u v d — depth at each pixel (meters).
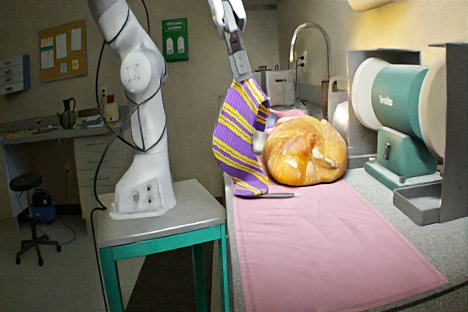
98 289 2.124
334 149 0.659
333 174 0.662
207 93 3.298
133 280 2.251
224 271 0.970
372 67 0.751
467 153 0.428
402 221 0.473
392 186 0.589
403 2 0.944
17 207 2.931
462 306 0.264
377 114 0.682
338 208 0.549
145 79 0.888
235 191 0.646
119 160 2.789
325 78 1.873
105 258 0.831
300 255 0.421
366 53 0.812
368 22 1.238
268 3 3.090
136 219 0.954
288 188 0.663
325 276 0.369
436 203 0.506
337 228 0.481
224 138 0.638
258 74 2.651
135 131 0.982
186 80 3.270
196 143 3.366
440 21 0.753
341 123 0.928
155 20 3.165
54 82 3.194
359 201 0.566
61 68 3.164
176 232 0.899
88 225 2.930
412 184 0.564
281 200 0.606
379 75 0.672
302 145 0.660
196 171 3.408
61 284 2.143
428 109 0.460
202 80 3.277
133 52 0.886
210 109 3.323
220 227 0.948
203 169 3.408
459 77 0.409
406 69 0.578
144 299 2.021
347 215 0.519
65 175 3.349
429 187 0.538
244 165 0.661
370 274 0.358
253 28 3.223
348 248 0.422
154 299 2.024
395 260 0.375
